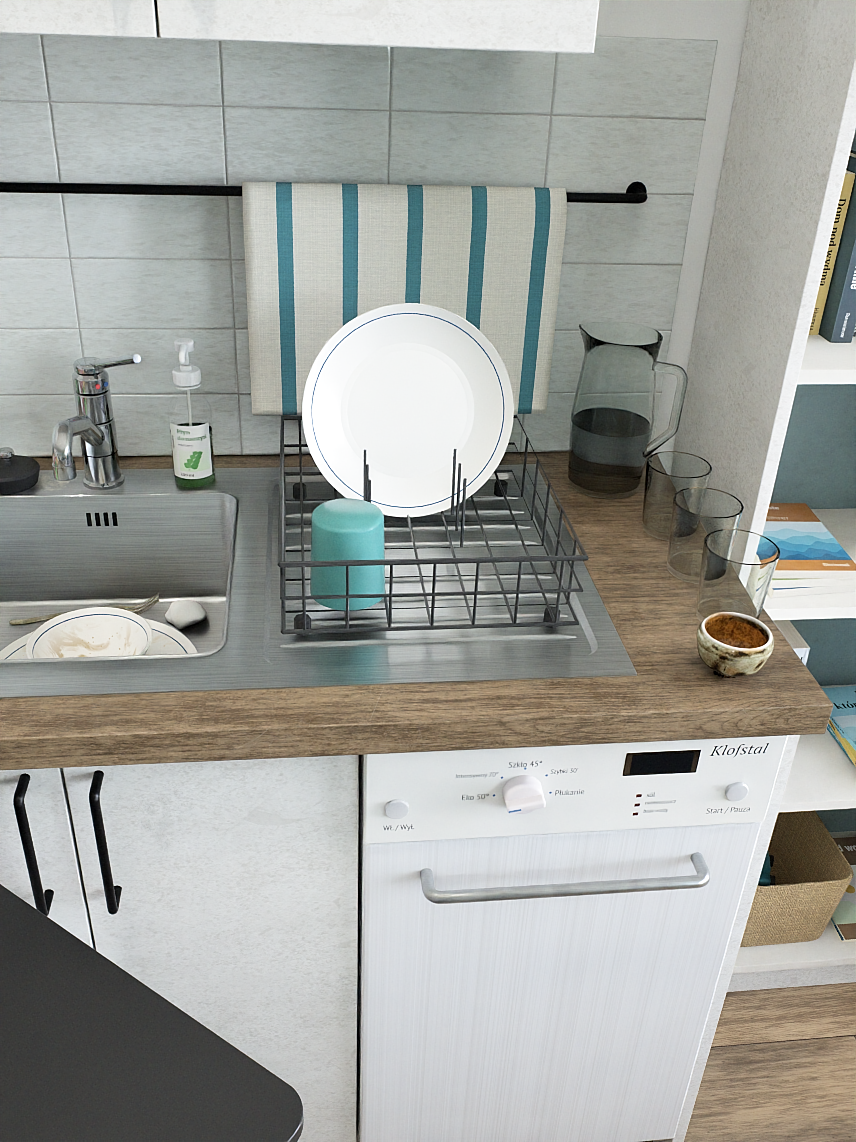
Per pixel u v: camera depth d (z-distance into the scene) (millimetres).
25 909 972
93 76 1220
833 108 1073
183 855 1092
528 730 1006
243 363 1417
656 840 1150
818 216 1109
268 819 1080
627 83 1290
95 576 1415
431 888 1107
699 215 1391
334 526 1066
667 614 1167
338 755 995
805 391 1533
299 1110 813
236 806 1066
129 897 1114
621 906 1199
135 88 1231
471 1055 1311
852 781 1614
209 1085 828
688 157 1344
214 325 1386
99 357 1390
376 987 1223
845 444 1587
